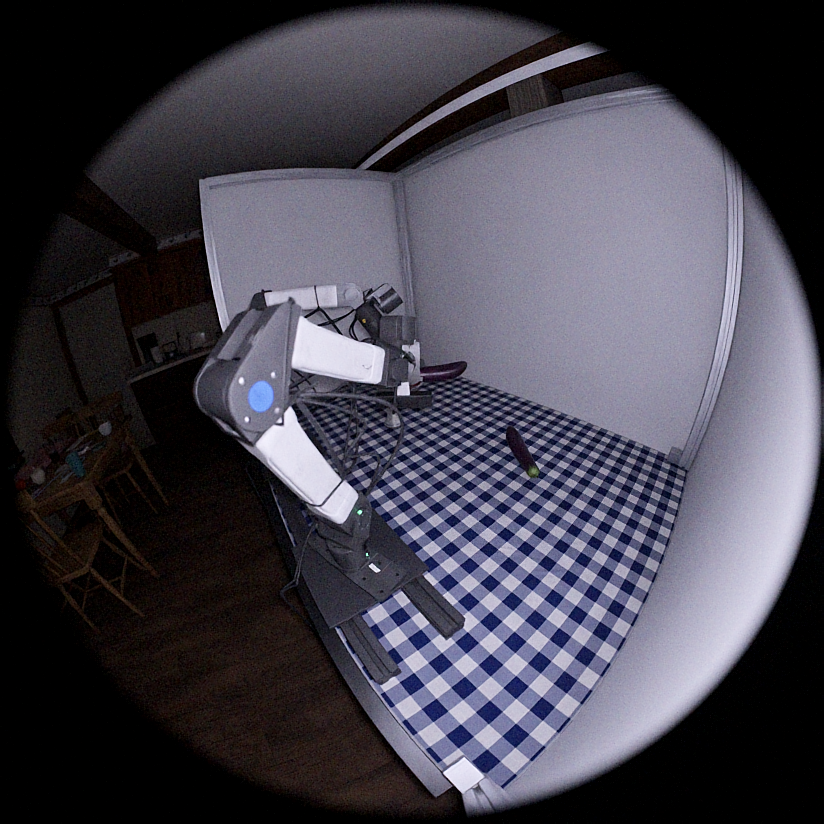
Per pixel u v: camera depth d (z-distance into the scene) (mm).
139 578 969
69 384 1517
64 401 1401
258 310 257
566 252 708
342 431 975
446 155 835
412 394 609
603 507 534
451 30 348
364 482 721
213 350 240
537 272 821
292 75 486
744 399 236
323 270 1120
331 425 1022
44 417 1073
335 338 324
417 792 327
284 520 606
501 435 857
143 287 1704
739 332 315
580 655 275
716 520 206
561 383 907
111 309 1717
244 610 947
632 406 706
